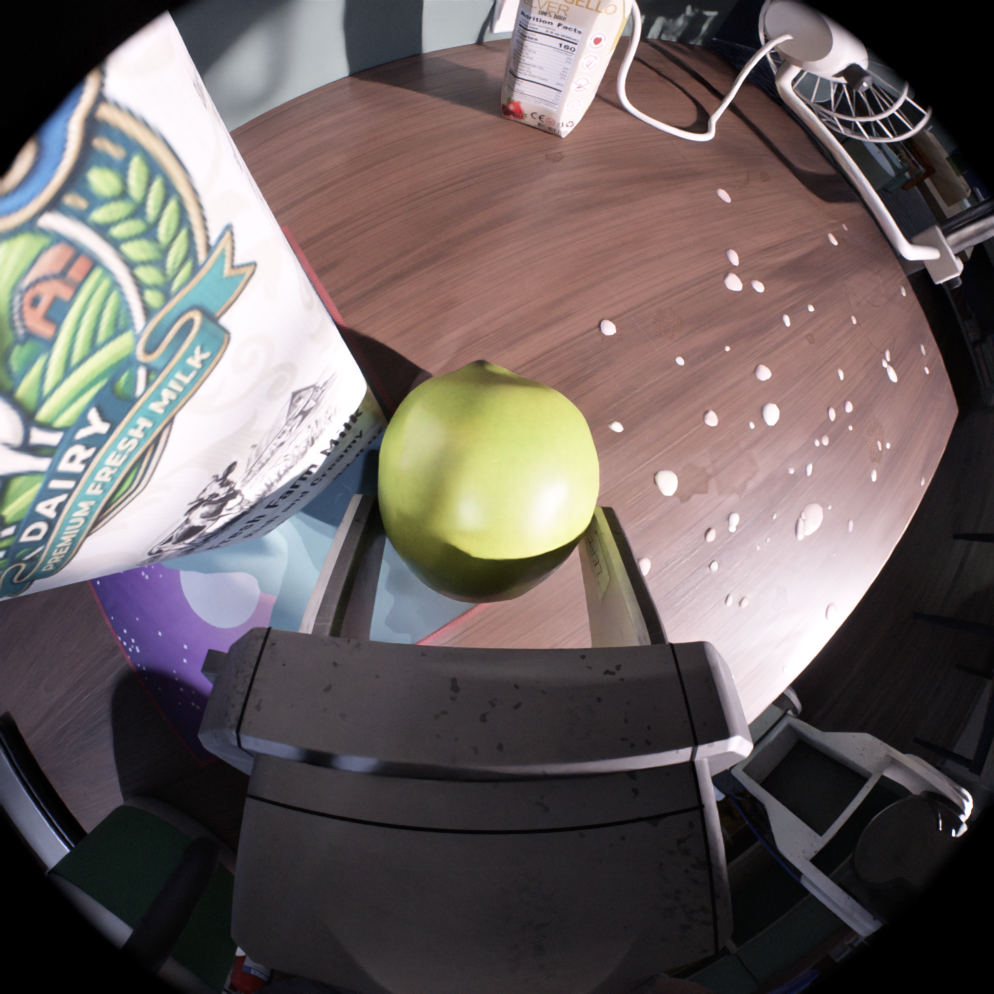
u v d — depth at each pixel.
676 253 0.173
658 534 0.169
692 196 0.176
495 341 0.162
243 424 0.055
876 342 0.193
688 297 0.173
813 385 0.182
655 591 0.168
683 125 0.178
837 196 0.197
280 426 0.068
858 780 0.244
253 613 0.148
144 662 0.140
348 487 0.153
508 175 0.164
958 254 0.320
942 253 0.154
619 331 0.168
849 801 0.233
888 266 0.203
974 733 1.282
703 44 0.187
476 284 0.161
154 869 0.086
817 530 0.180
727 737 0.057
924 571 1.319
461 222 0.161
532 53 0.109
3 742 0.095
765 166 0.186
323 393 0.076
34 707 0.124
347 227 0.155
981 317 1.227
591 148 0.169
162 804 0.133
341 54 0.131
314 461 0.101
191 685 0.143
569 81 0.122
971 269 1.099
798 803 0.291
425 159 0.159
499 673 0.067
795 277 0.183
